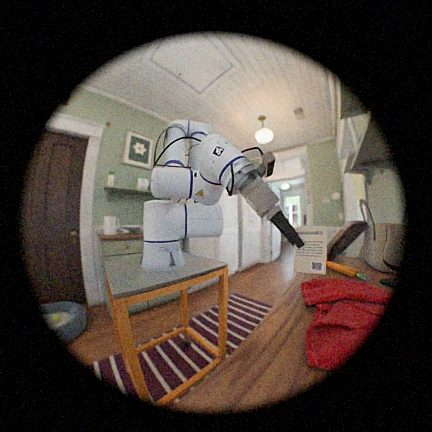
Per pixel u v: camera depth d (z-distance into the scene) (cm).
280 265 294.3
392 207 48.0
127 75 108.6
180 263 55.7
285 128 211.3
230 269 233.8
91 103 115.7
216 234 61.7
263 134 182.0
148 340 88.4
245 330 104.1
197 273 48.7
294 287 32.2
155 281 39.6
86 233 124.5
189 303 152.0
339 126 134.2
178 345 87.0
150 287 36.3
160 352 78.5
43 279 93.9
